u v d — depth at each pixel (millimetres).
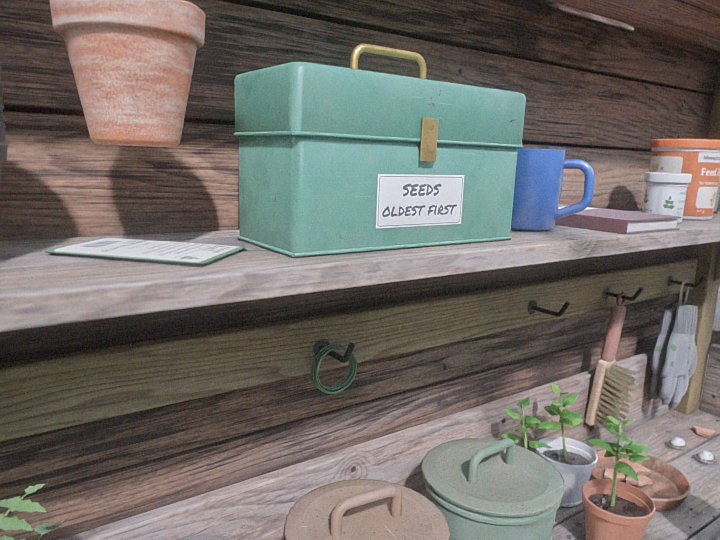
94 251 413
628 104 986
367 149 459
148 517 581
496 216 563
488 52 802
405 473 783
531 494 638
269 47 593
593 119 937
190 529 606
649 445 1082
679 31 949
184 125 558
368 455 736
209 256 415
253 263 411
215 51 561
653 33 990
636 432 1133
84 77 373
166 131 395
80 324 537
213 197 588
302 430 712
